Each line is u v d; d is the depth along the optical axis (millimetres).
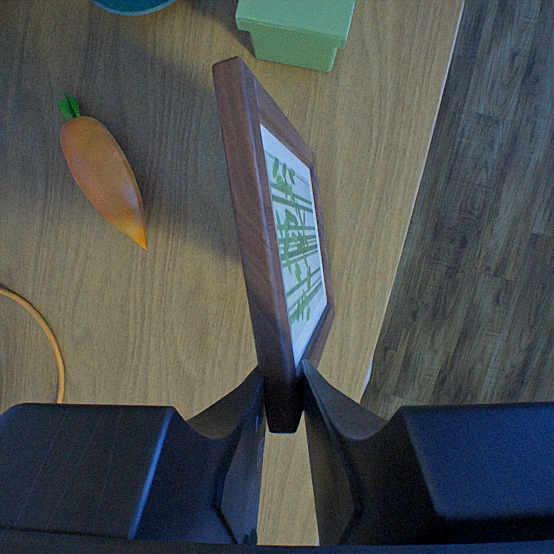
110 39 264
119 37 263
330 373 284
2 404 316
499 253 1016
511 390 1066
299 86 257
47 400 311
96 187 238
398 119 254
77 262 290
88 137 238
